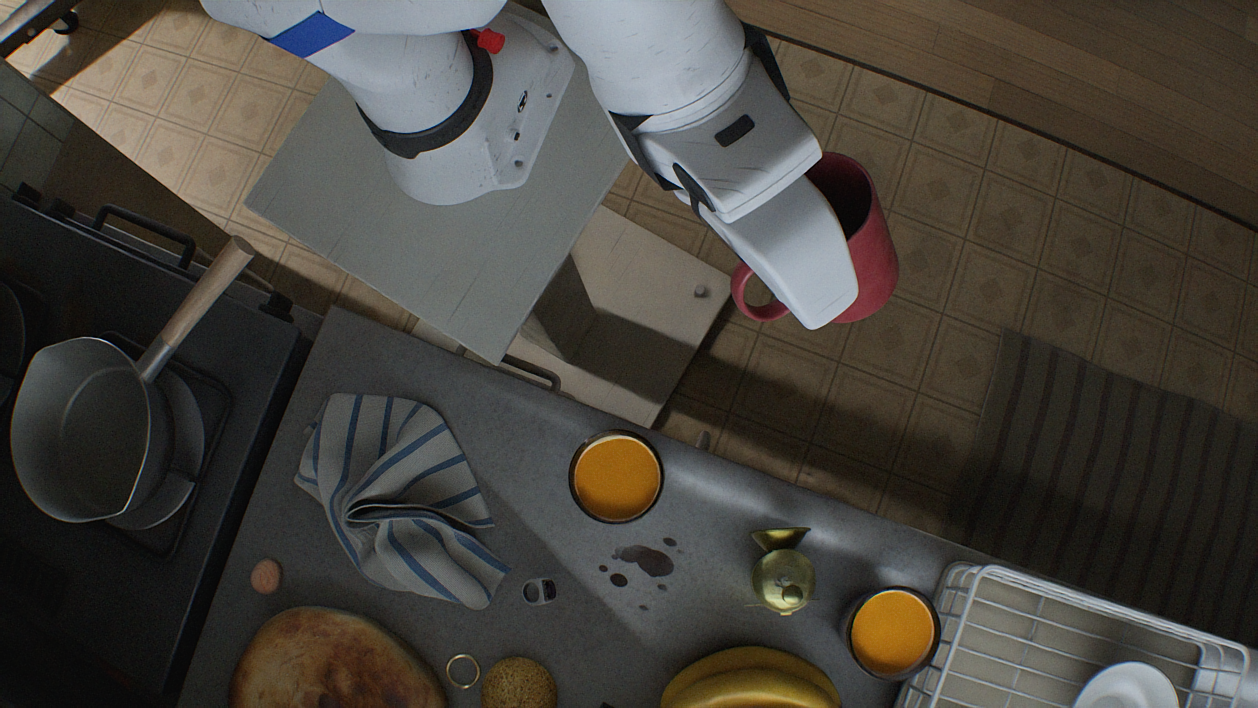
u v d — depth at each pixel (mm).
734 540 913
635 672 892
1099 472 1662
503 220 979
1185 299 1726
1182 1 1869
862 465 1707
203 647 922
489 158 929
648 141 513
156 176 1939
